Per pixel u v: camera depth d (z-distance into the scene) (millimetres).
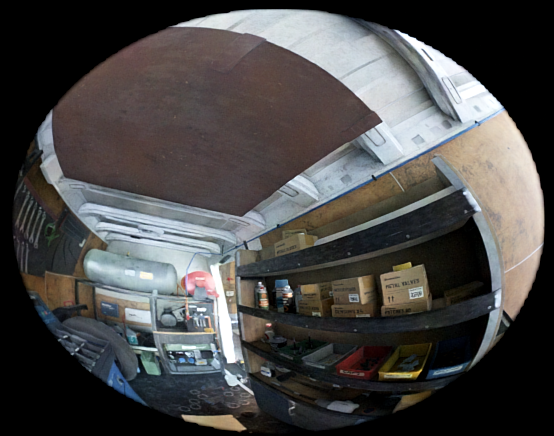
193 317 1081
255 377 442
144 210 926
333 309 415
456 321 105
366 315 329
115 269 892
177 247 1761
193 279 1380
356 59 159
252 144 359
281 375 450
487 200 200
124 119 179
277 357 425
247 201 628
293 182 696
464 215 176
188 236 1497
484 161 175
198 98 202
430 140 340
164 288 1153
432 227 237
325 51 151
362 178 593
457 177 191
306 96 226
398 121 376
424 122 318
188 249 1843
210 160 396
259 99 231
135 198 646
